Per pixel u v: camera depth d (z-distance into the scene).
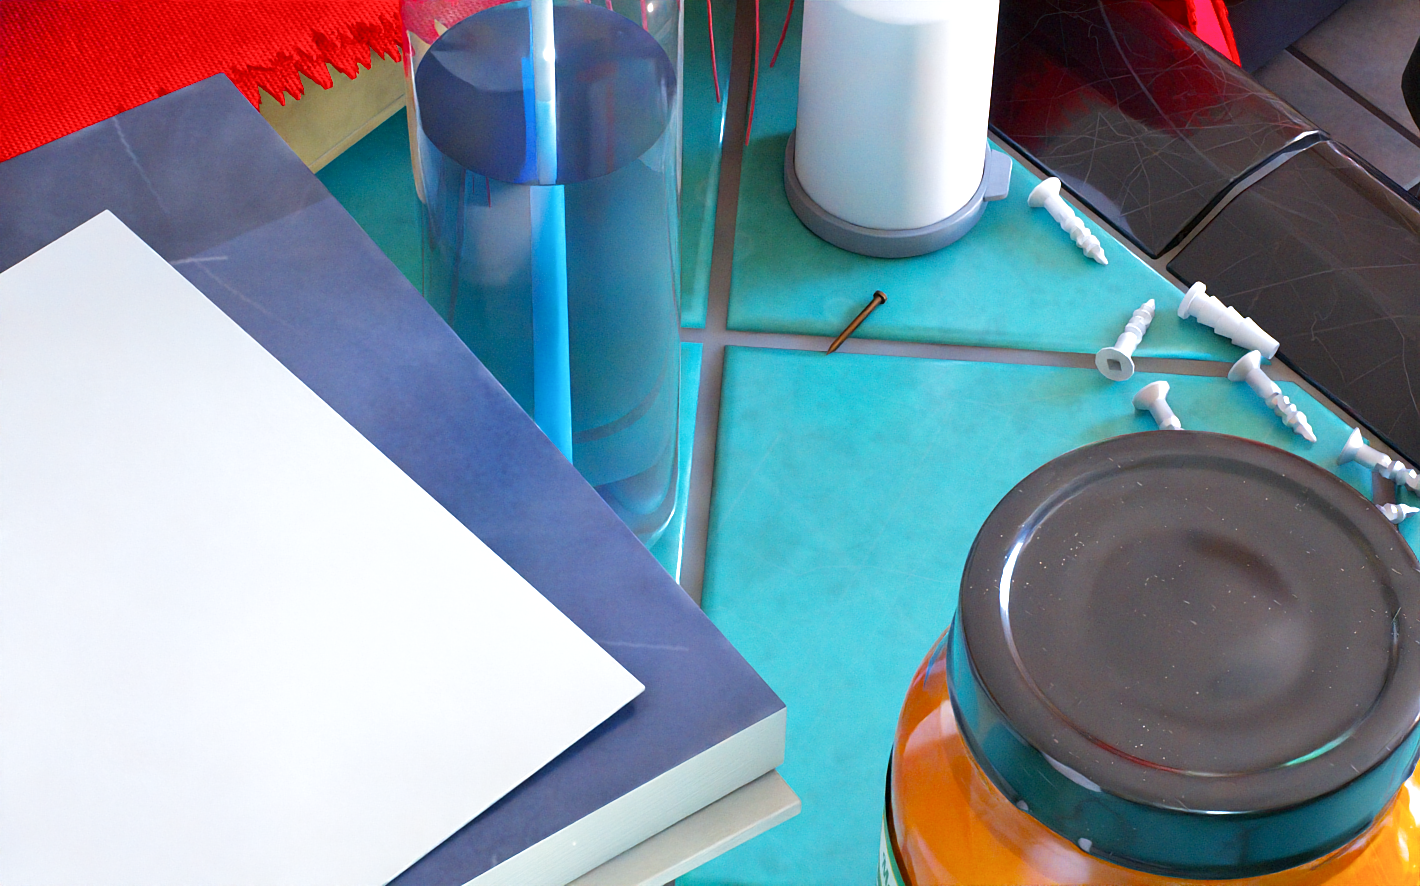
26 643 0.427
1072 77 0.600
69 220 0.476
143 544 0.437
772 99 0.603
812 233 0.583
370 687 0.423
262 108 0.558
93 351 0.458
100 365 0.457
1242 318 0.567
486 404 0.458
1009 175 0.584
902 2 0.541
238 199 0.481
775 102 0.603
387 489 0.444
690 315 0.571
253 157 0.487
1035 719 0.392
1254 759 0.390
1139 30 0.607
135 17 0.533
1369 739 0.391
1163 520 0.413
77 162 0.484
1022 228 0.584
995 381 0.563
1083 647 0.400
